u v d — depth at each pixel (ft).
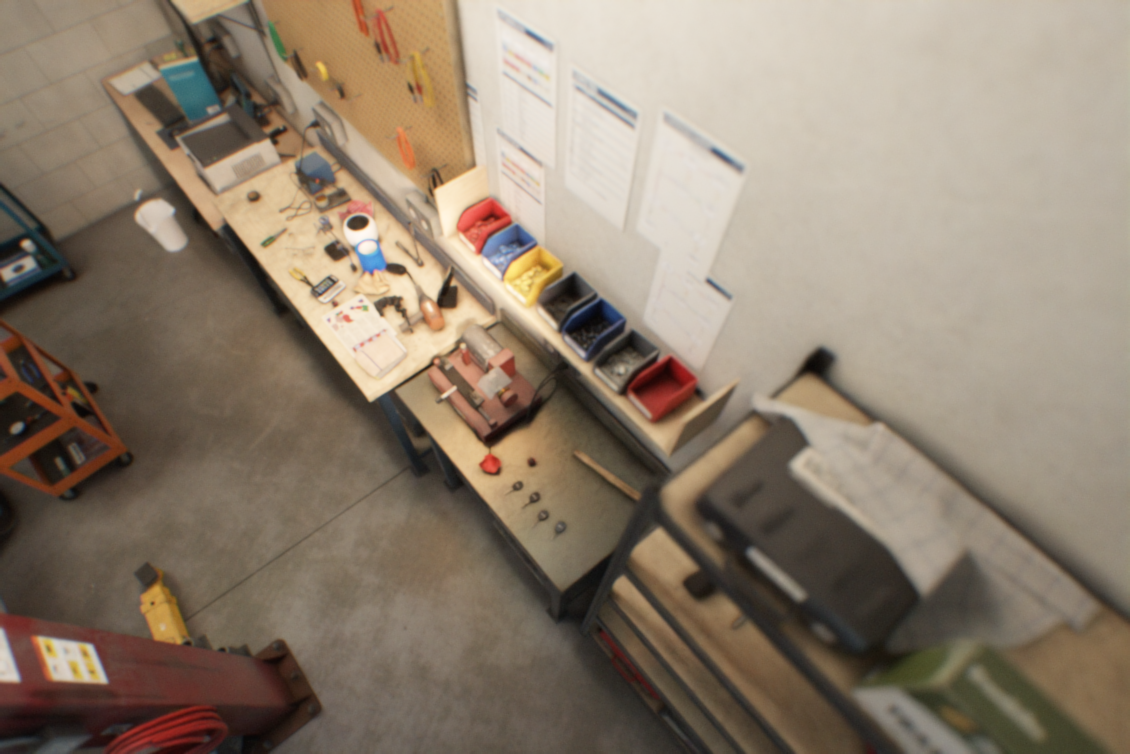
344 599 8.814
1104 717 2.548
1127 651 2.663
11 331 9.196
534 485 6.237
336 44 6.088
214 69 10.464
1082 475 2.543
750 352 3.848
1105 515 2.566
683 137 3.210
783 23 2.425
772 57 2.548
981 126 2.084
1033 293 2.270
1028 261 2.218
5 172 11.176
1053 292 2.213
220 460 9.996
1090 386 2.304
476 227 5.370
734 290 3.619
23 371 9.146
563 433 6.506
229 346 11.108
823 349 3.274
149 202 11.855
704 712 5.037
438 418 6.669
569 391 6.752
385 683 8.246
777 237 3.108
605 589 5.254
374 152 7.487
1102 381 2.259
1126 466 2.374
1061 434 2.510
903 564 2.585
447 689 8.173
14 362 9.281
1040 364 2.408
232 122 9.254
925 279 2.588
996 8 1.864
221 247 12.318
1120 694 2.586
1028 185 2.076
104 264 12.249
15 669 3.935
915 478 3.015
